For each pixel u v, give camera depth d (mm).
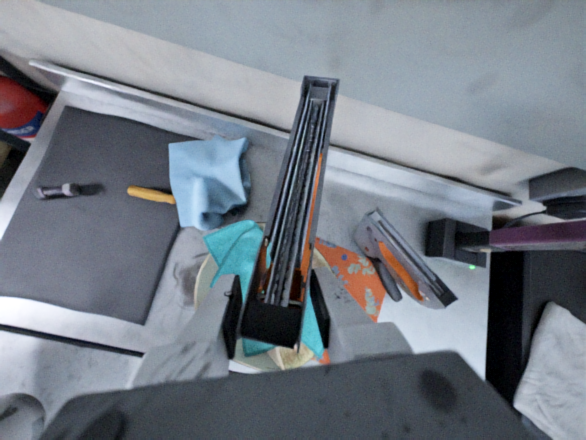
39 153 402
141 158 421
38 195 367
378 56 211
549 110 222
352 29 193
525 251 477
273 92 334
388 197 472
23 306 356
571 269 492
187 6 208
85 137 414
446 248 410
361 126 361
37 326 354
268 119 403
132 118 435
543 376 419
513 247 334
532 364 420
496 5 156
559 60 179
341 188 462
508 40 174
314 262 381
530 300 458
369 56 213
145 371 52
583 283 489
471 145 343
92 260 379
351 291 423
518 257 489
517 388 415
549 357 432
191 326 69
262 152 455
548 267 486
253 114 400
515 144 277
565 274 488
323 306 79
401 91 242
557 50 173
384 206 467
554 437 412
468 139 332
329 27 196
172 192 415
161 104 393
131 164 417
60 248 376
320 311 81
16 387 455
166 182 418
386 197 471
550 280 480
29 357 466
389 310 428
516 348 450
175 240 403
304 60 234
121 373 481
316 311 90
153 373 51
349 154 412
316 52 222
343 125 370
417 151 390
